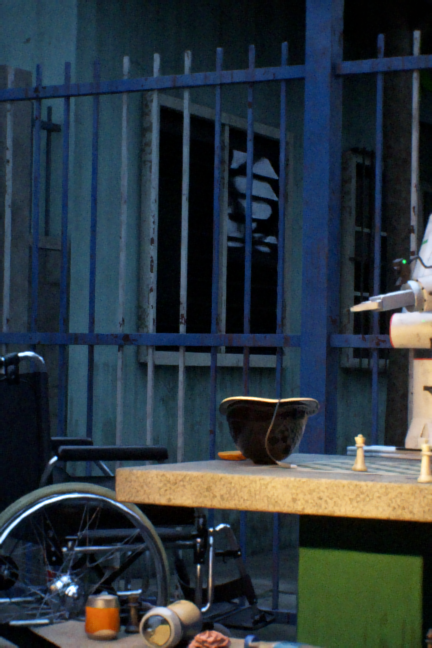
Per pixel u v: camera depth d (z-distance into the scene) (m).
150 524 4.613
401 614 3.371
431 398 3.907
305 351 5.240
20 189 6.575
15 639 1.677
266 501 3.214
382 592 3.393
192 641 2.818
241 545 5.369
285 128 5.348
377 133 5.185
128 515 4.547
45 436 4.539
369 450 4.012
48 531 4.527
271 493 3.210
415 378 3.943
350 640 3.424
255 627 4.846
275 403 3.478
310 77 5.263
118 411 5.612
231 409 3.558
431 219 3.983
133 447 4.613
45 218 6.862
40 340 5.761
